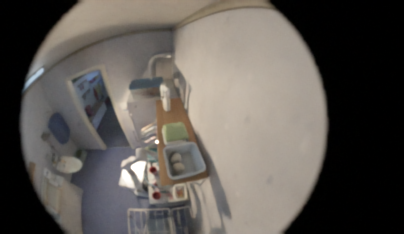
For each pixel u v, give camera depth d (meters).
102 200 1.595
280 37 0.081
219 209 0.394
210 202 0.510
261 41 0.136
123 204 1.625
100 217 1.288
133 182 1.263
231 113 0.321
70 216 0.769
